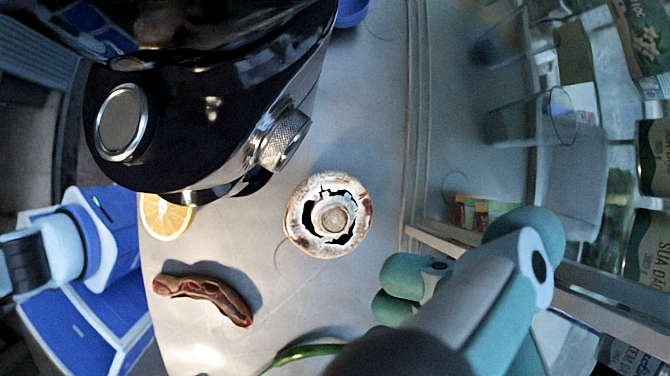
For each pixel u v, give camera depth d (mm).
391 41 289
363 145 296
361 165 298
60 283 261
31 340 648
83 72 738
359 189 257
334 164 291
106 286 430
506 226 58
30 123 621
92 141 76
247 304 285
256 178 261
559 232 53
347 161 294
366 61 285
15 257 139
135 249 519
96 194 439
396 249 318
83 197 381
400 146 305
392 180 308
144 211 214
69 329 456
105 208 445
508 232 58
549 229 51
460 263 58
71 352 397
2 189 539
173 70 80
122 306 487
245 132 95
